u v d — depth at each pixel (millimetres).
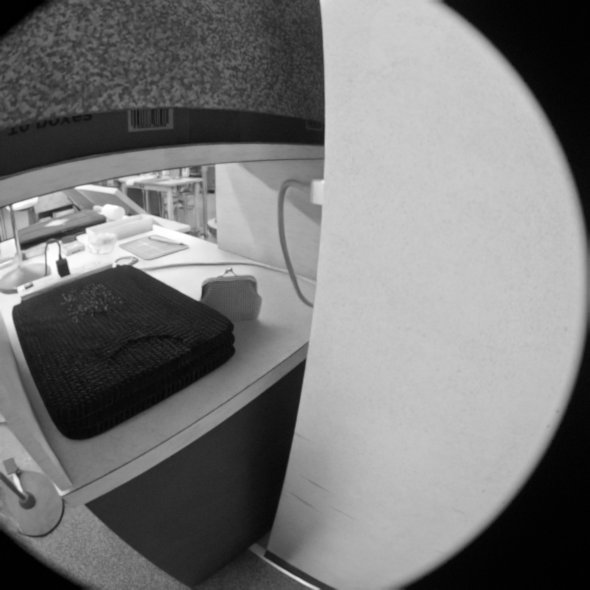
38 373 295
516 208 151
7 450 1010
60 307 428
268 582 643
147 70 169
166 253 775
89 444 273
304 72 279
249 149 262
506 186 152
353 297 282
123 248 818
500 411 190
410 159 202
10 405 164
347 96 217
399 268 240
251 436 452
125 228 898
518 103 117
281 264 679
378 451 309
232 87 225
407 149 201
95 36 131
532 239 147
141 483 301
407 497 291
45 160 218
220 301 473
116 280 512
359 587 447
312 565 555
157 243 847
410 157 202
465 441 222
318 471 400
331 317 307
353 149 233
